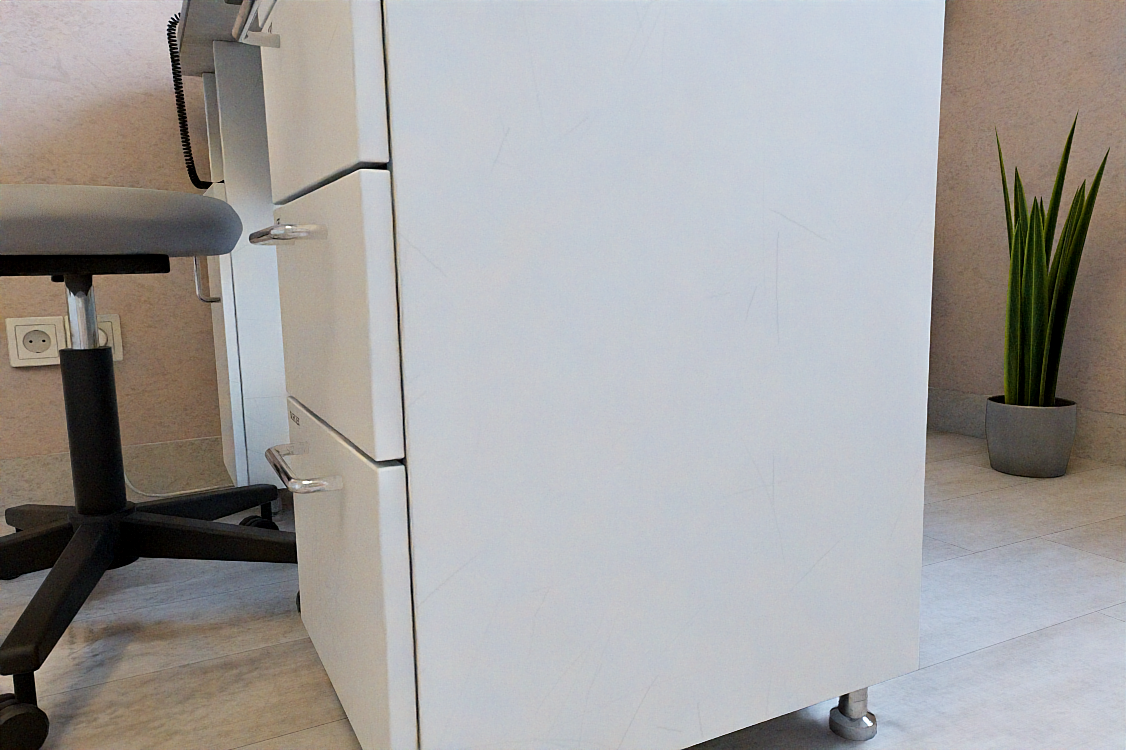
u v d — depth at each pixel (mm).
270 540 957
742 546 608
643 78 527
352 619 573
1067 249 1543
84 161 1452
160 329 1535
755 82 566
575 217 516
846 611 665
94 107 1451
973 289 1871
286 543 956
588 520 545
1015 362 1552
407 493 492
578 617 550
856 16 600
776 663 636
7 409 1442
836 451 640
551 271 512
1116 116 1580
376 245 463
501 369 504
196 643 932
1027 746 705
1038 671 829
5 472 1441
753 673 627
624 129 524
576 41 503
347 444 548
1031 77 1717
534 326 511
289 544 956
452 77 470
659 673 586
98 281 1482
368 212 459
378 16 450
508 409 510
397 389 478
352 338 503
